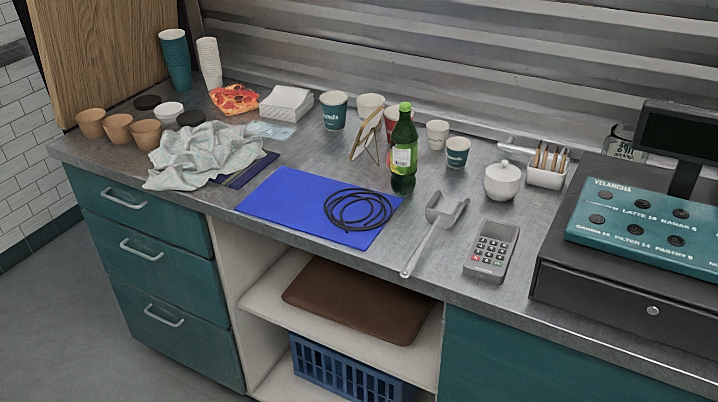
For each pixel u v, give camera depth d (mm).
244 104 1704
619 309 977
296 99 1679
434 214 1234
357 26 1580
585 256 1001
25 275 2560
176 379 2087
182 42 1751
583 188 1124
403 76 1583
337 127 1598
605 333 1002
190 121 1650
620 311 978
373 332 1543
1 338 2269
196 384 2067
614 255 1001
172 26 1840
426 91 1579
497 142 1531
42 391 2063
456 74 1499
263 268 1733
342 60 1656
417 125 1619
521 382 1166
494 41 1411
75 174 1629
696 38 1189
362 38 1594
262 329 1832
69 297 2441
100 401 2022
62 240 2750
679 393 980
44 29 1439
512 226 1208
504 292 1089
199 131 1536
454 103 1551
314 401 1863
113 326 2302
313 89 1747
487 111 1514
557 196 1329
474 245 1164
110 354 2189
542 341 1074
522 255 1170
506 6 1349
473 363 1209
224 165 1471
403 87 1609
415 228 1251
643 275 960
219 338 1742
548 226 1242
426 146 1526
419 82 1570
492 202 1318
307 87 1754
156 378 2094
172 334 1899
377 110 1416
